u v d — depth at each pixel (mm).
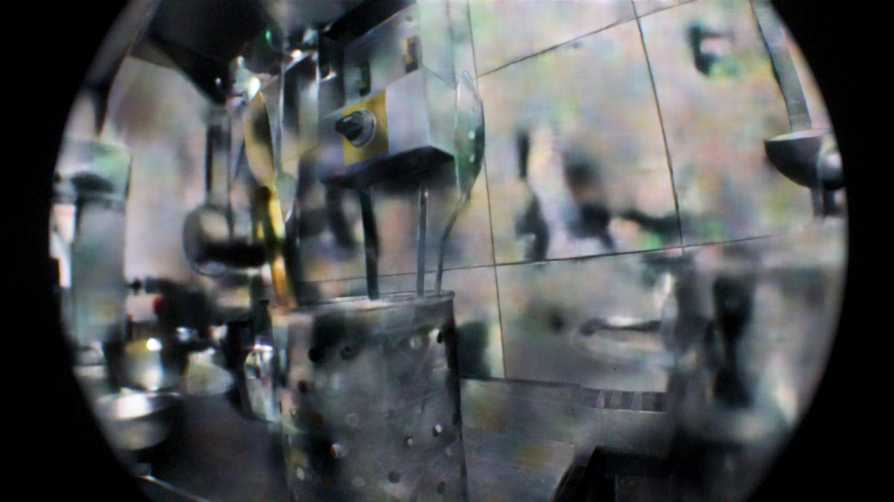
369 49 545
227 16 727
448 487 203
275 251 223
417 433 194
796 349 65
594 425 299
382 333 193
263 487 291
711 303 92
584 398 327
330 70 517
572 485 270
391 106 435
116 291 847
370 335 191
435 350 212
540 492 266
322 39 544
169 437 389
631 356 125
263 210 223
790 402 64
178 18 695
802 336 63
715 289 90
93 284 797
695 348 101
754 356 76
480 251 439
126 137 1677
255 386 486
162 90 1297
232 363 454
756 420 74
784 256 66
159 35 732
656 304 328
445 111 438
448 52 466
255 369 487
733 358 83
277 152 594
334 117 497
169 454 342
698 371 100
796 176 205
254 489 286
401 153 423
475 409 405
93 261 804
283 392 202
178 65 781
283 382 241
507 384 385
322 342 189
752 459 73
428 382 204
